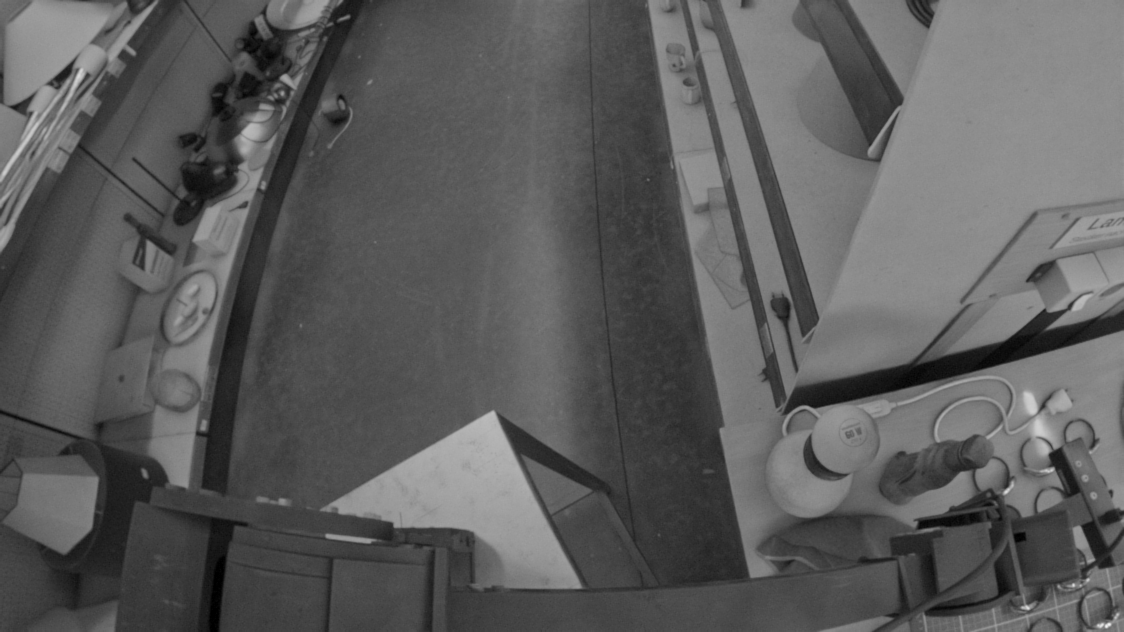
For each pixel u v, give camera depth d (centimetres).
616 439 146.7
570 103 208.3
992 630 58.8
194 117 170.0
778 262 108.0
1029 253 51.6
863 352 70.4
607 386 153.9
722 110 127.8
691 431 149.1
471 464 64.7
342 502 60.1
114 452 93.5
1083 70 28.8
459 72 217.3
